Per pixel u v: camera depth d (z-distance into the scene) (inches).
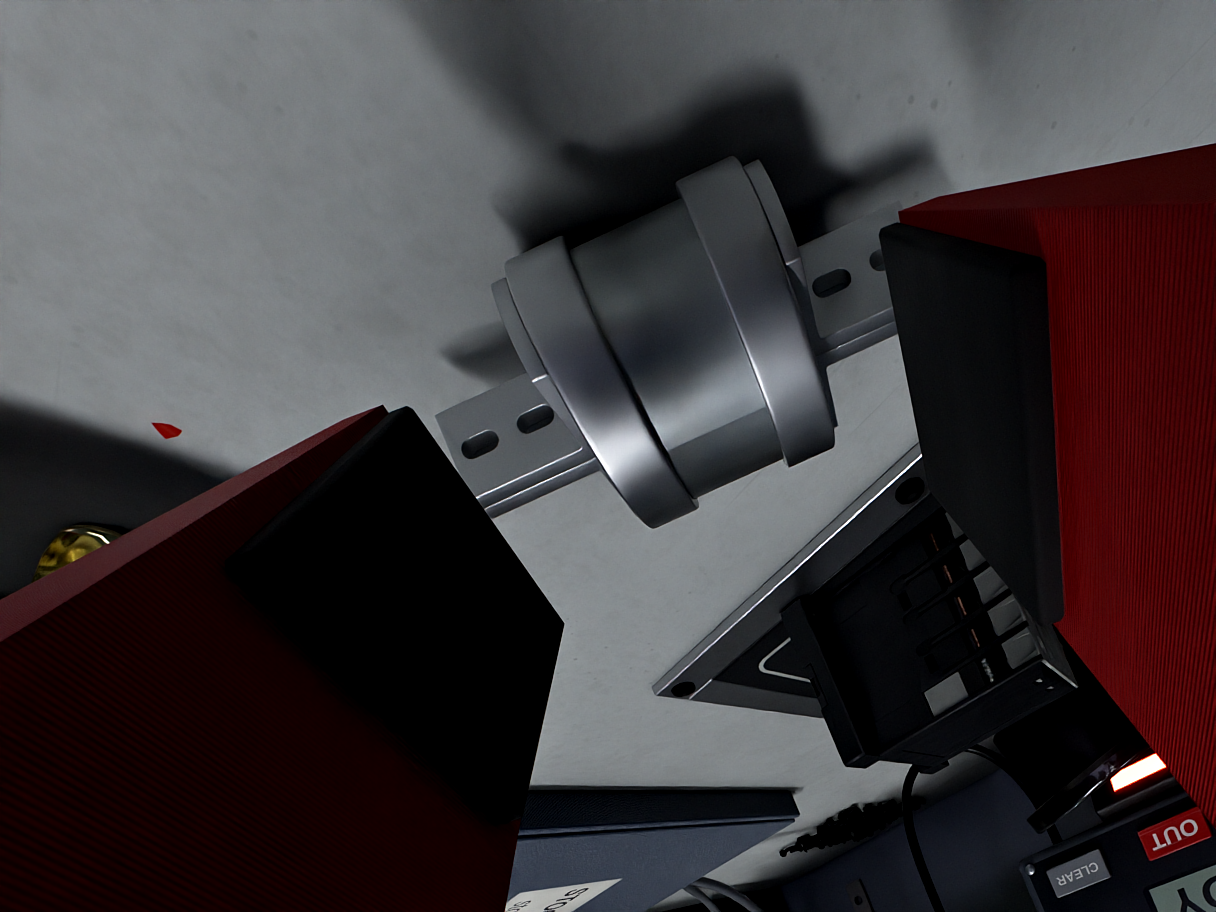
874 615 6.52
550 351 2.78
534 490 3.35
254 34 2.20
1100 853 12.26
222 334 2.91
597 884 11.84
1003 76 3.17
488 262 3.05
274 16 2.18
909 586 6.31
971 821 22.83
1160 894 11.97
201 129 2.34
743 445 3.28
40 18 2.02
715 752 9.87
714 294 2.82
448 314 3.18
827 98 2.98
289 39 2.24
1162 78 3.47
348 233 2.76
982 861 22.92
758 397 3.09
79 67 2.12
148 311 2.74
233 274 2.74
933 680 6.36
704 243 2.73
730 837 12.56
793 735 10.51
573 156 2.82
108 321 2.72
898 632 6.44
